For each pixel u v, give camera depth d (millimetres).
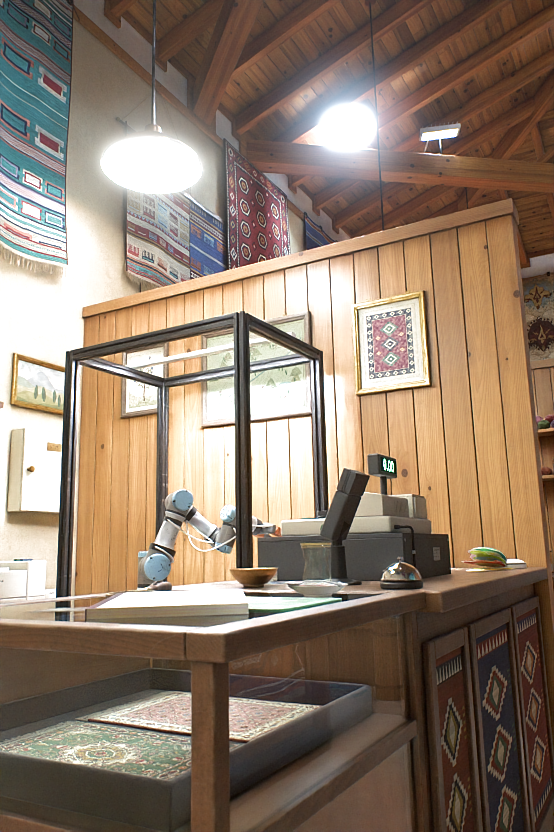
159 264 4292
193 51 4821
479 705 1525
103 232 3962
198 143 4992
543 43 5728
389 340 2820
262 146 5619
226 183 5190
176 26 4593
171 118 4721
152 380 3122
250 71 5125
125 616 890
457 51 5535
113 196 4079
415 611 1272
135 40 4461
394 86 5694
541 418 4842
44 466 3247
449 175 5863
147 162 2598
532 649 2208
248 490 2218
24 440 3164
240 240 5241
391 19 4925
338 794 919
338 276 2999
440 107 6093
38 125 3527
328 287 3014
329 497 2844
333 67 5147
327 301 3005
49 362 3481
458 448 2615
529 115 6346
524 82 5909
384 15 4960
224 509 2457
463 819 1357
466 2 5109
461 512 2570
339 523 1548
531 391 2569
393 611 1116
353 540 1741
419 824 1183
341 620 938
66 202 3726
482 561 2168
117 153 2535
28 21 3561
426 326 2747
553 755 2256
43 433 3266
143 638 740
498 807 1603
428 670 1262
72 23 3888
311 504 2879
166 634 726
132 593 1153
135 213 4174
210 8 4465
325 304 3007
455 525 2573
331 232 7065
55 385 3485
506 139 6699
